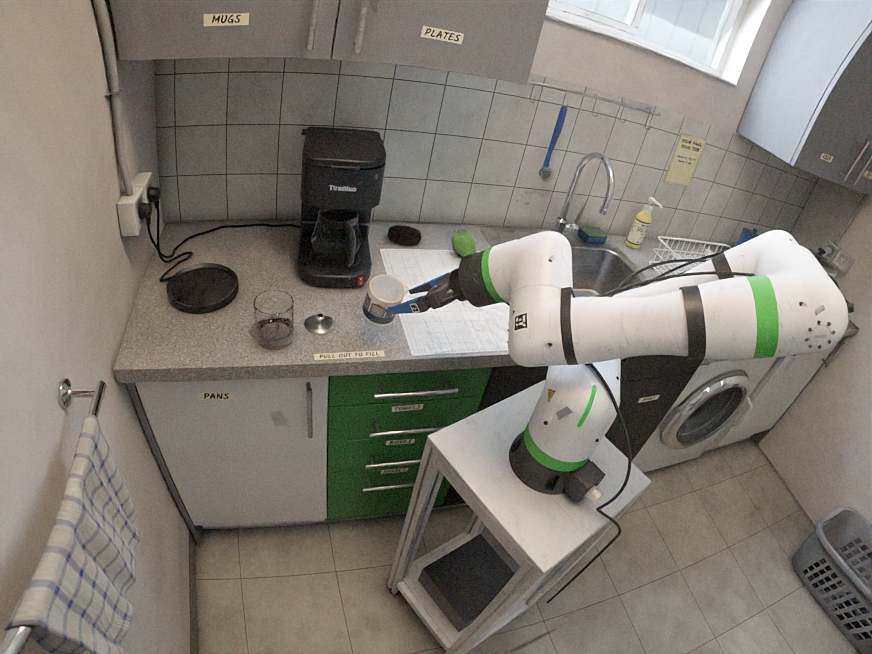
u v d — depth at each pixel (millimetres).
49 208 545
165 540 1055
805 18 1240
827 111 1248
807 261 602
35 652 469
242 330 984
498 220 1603
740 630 1469
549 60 1272
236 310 1029
